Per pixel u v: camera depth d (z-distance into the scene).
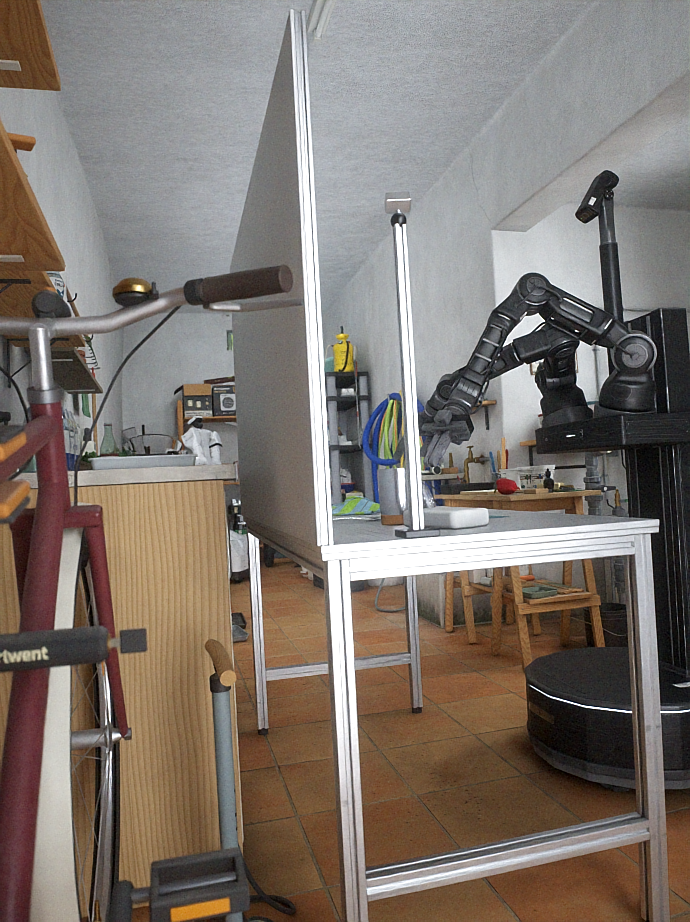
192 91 3.304
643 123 2.681
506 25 2.926
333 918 1.270
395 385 5.529
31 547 0.723
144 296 0.816
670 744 1.624
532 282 1.724
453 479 4.479
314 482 1.036
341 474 6.602
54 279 1.950
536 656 3.037
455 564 1.094
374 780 1.867
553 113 3.151
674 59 2.384
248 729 2.319
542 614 3.791
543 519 1.331
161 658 1.366
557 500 3.010
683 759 1.619
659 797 1.165
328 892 1.359
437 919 1.250
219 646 1.201
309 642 3.553
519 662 2.956
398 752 2.054
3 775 0.549
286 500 1.313
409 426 1.108
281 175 1.207
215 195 4.523
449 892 1.332
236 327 2.187
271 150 1.310
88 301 4.347
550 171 3.203
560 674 1.933
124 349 7.374
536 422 3.836
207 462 5.923
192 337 7.569
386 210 1.128
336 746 1.038
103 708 1.237
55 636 0.577
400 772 1.911
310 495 1.069
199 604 1.390
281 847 1.540
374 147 3.985
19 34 1.100
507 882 1.354
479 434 4.078
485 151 3.834
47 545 0.722
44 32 1.101
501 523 1.288
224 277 0.789
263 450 1.632
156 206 4.661
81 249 3.998
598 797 1.688
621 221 4.054
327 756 2.052
